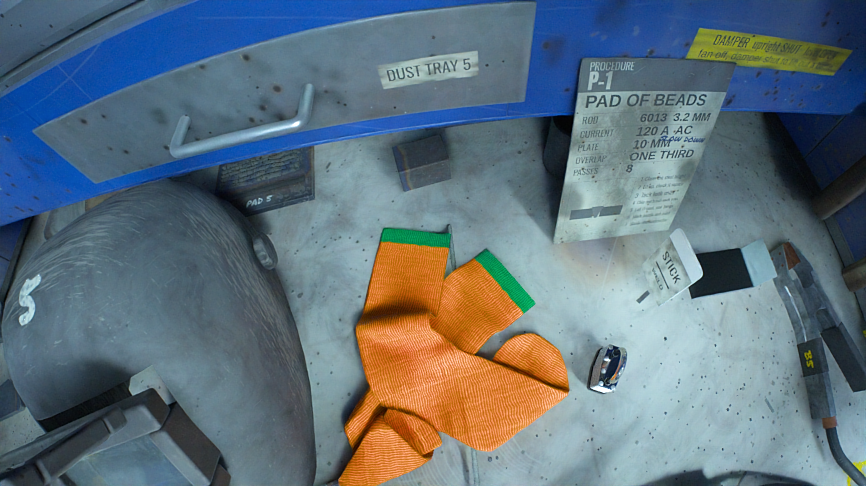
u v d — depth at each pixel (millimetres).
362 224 437
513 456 320
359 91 260
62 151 247
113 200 222
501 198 438
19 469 82
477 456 322
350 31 214
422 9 208
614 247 401
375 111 280
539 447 321
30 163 251
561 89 278
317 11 201
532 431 328
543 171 450
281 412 267
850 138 332
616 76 257
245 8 189
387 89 262
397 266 407
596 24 223
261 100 253
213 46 207
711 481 284
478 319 360
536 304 381
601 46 240
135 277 190
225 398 221
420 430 324
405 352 360
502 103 284
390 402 338
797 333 329
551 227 417
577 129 295
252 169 475
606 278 386
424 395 342
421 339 359
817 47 218
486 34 226
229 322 242
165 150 279
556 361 350
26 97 191
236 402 228
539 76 265
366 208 446
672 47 237
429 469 320
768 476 274
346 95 262
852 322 325
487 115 300
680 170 333
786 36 215
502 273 394
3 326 163
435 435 322
